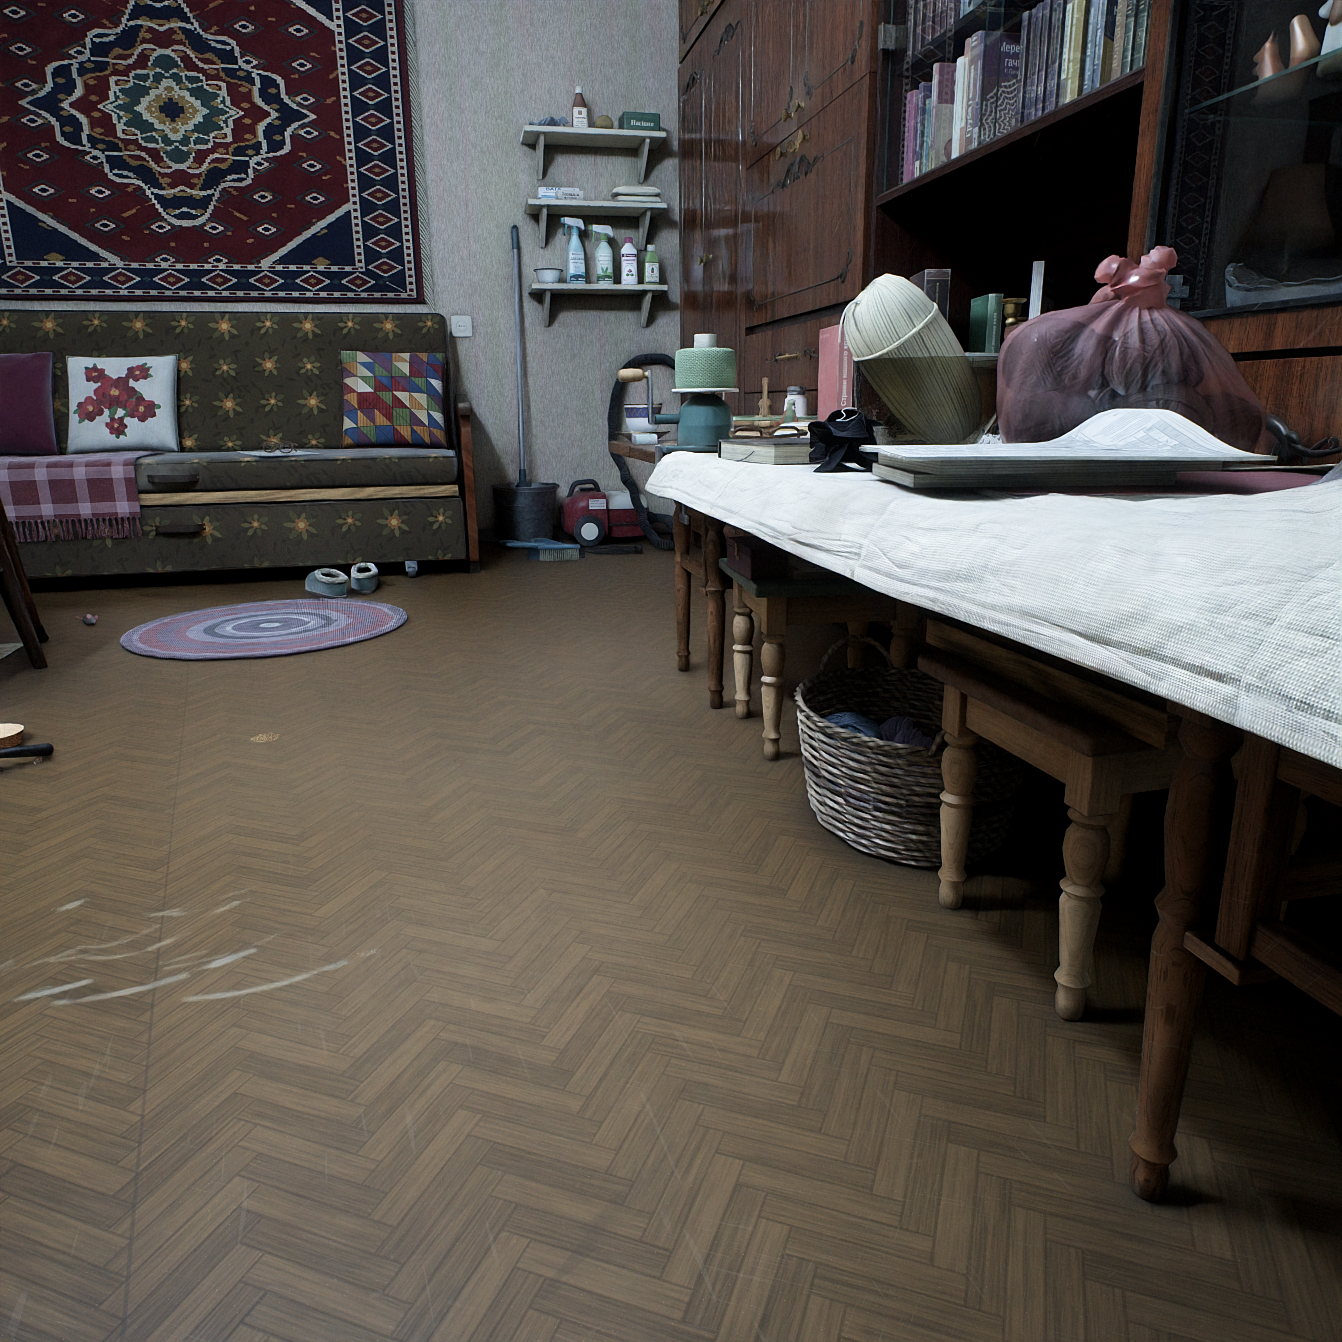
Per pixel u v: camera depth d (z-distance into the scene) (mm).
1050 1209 711
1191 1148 767
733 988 985
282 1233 699
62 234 3644
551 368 4163
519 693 2006
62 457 3187
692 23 3384
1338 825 1056
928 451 766
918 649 2115
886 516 713
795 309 2571
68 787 1534
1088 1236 688
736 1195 727
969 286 2194
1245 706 351
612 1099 829
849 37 2132
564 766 1597
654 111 3998
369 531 3304
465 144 3877
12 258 3626
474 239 3971
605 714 1863
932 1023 925
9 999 981
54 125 3557
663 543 3929
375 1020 940
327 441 3735
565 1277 661
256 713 1895
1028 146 1622
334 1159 767
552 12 3827
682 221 3683
